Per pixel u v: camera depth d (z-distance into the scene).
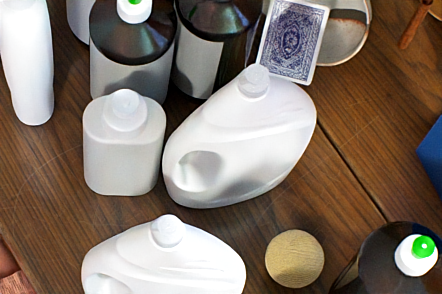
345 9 1.319
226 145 1.108
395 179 1.280
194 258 1.023
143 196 1.268
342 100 1.310
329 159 1.286
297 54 1.287
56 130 1.291
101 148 1.135
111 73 1.165
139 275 1.055
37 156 1.281
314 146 1.291
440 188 1.263
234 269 1.071
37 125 1.293
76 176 1.274
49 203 1.263
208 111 1.079
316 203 1.269
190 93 1.273
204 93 1.263
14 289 1.588
